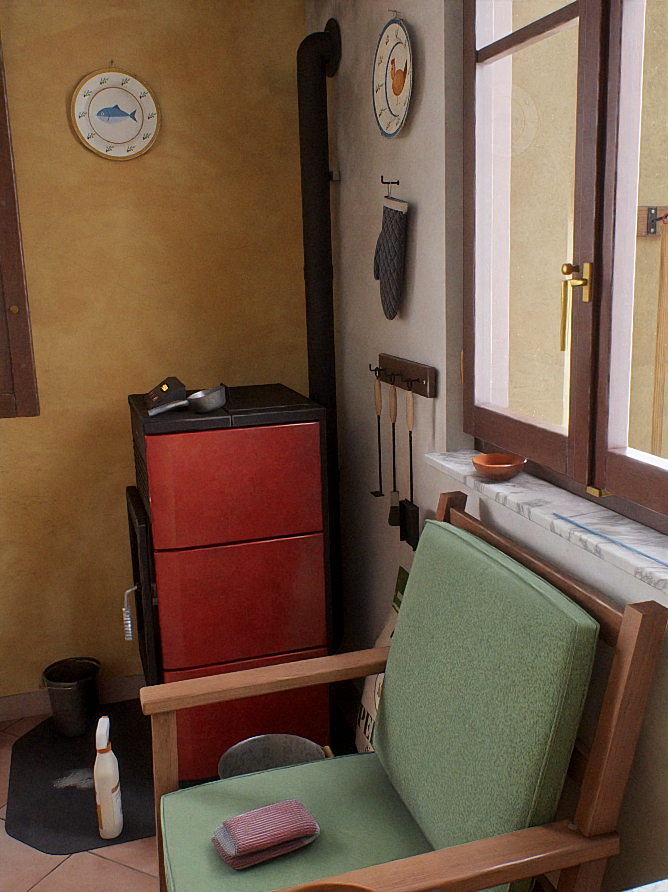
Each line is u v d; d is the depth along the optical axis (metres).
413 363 1.987
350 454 2.586
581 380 1.408
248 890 1.397
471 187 1.737
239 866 1.428
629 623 1.188
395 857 1.464
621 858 1.403
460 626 1.469
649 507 1.287
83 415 2.645
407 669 1.626
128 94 2.503
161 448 2.116
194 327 2.694
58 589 2.724
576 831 1.225
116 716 2.742
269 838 1.454
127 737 2.619
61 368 2.600
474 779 1.349
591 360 1.380
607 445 1.380
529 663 1.275
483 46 1.676
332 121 2.460
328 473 2.574
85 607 2.761
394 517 2.113
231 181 2.643
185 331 2.688
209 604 2.225
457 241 1.831
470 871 1.153
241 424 2.159
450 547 1.570
